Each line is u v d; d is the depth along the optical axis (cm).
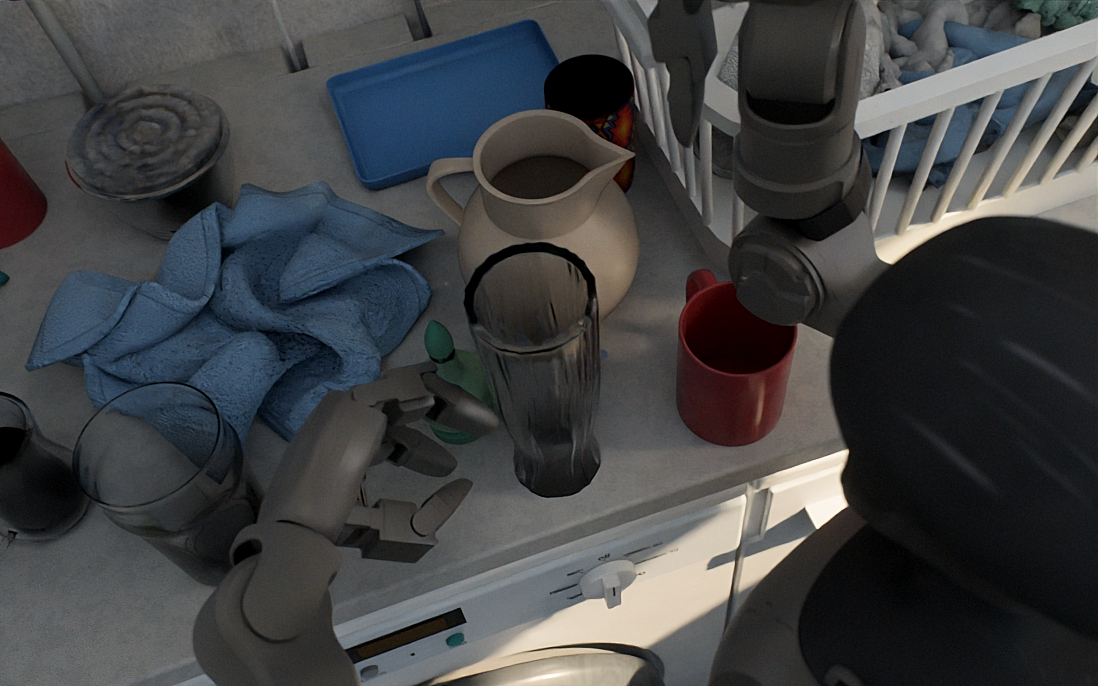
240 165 94.8
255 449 77.3
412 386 58.4
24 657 69.7
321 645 49.4
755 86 49.2
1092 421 28.0
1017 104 84.3
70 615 71.1
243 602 48.3
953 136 82.8
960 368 30.0
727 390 68.0
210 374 72.9
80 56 96.6
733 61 84.2
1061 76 84.4
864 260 57.9
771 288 57.4
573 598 85.0
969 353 30.0
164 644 69.4
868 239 58.1
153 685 69.4
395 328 80.6
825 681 42.7
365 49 103.0
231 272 79.7
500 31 100.9
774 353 74.5
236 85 101.3
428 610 77.5
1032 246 31.8
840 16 46.3
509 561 73.0
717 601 98.7
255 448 77.4
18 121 99.9
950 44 88.7
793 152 51.4
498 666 95.9
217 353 73.9
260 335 75.5
